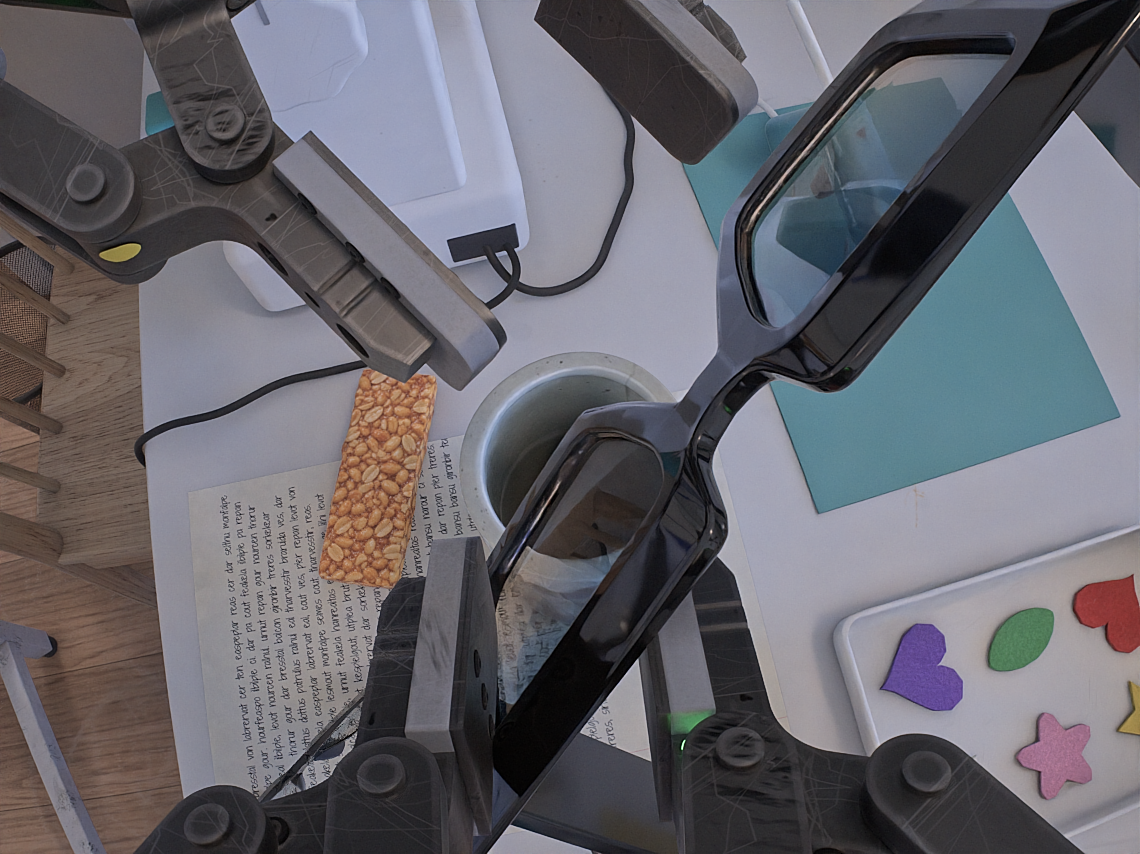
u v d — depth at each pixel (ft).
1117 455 1.513
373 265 0.350
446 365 0.392
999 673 1.383
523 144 1.776
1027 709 1.360
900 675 1.378
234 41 0.341
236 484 1.546
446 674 0.330
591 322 1.632
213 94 0.336
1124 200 1.702
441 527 1.508
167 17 0.329
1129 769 1.314
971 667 1.389
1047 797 1.297
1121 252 1.658
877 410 1.550
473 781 0.324
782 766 0.279
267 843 0.269
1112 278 1.638
